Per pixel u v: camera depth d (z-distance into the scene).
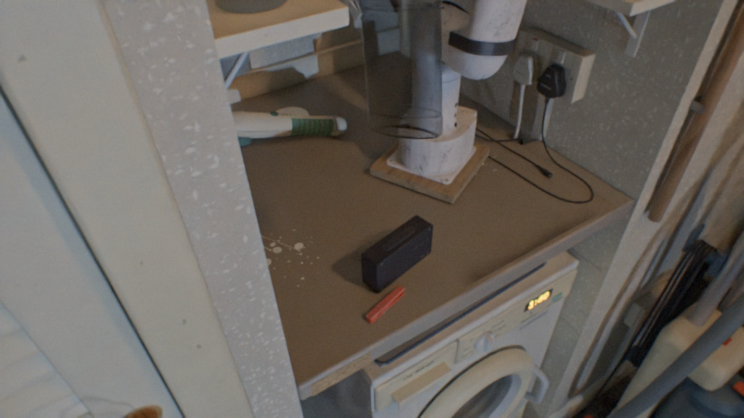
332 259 0.797
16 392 0.409
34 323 0.366
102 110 0.292
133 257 0.359
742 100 0.887
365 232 0.841
